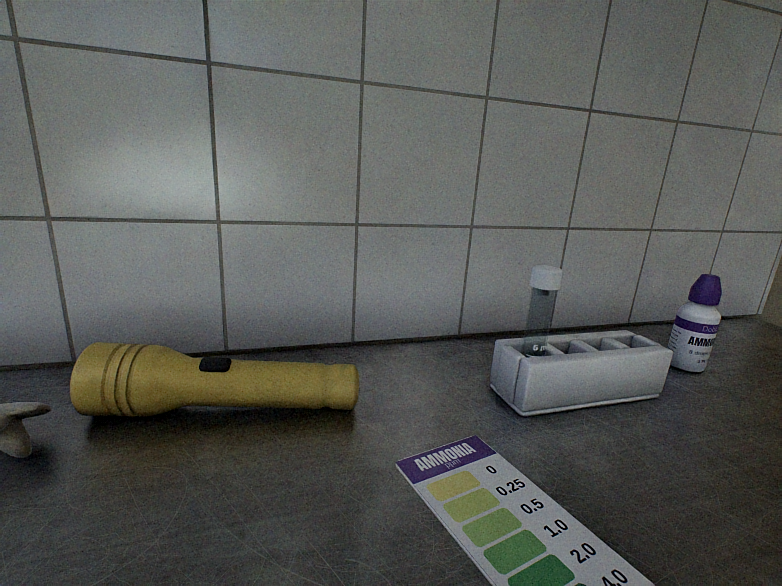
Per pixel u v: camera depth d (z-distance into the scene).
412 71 0.324
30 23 0.251
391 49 0.315
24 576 0.158
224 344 0.345
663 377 0.312
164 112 0.284
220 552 0.172
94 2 0.257
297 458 0.230
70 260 0.294
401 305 0.383
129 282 0.310
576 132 0.383
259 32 0.287
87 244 0.294
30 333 0.300
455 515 0.196
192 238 0.313
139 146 0.286
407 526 0.190
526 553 0.179
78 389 0.233
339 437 0.250
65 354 0.311
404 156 0.342
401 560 0.173
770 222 0.497
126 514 0.188
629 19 0.365
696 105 0.414
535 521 0.195
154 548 0.172
